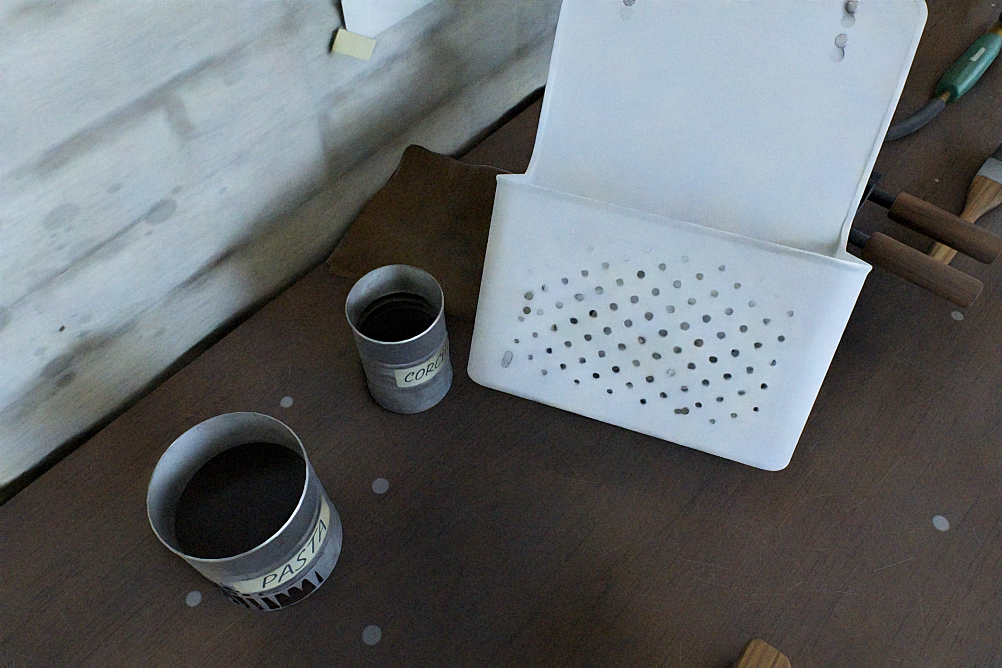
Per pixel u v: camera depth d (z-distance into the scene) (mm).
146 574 561
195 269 630
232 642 534
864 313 692
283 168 641
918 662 526
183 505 512
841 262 474
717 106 585
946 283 589
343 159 699
